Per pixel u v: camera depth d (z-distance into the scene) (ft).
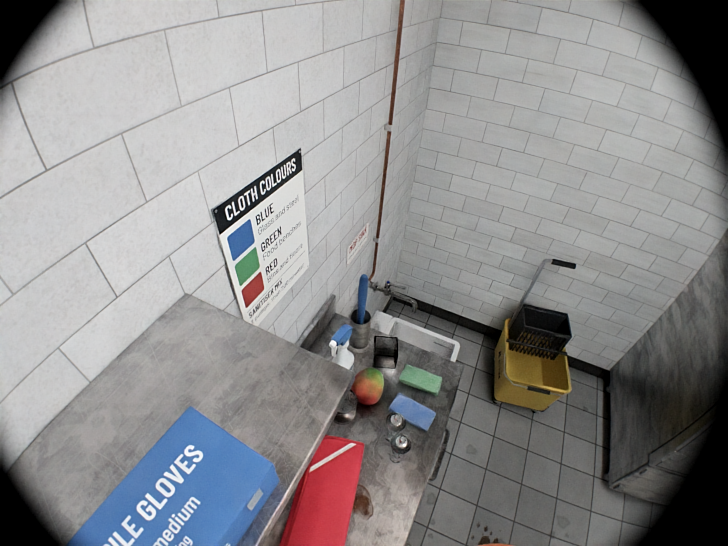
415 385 3.668
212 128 1.721
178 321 1.775
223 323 1.777
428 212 6.591
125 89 1.237
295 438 1.374
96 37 1.053
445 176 5.987
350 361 3.490
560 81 4.321
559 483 5.575
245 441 1.356
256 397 1.495
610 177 4.744
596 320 6.309
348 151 3.316
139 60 1.240
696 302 4.612
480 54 4.577
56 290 1.249
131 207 1.455
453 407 6.632
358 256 4.760
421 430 3.372
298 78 2.216
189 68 1.463
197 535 0.938
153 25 1.229
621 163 4.556
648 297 5.524
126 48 1.172
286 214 2.612
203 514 0.982
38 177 1.058
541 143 4.938
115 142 1.282
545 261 5.548
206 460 1.101
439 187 6.168
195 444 1.137
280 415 1.441
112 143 1.272
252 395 1.501
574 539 4.893
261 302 2.712
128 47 1.178
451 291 7.562
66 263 1.257
